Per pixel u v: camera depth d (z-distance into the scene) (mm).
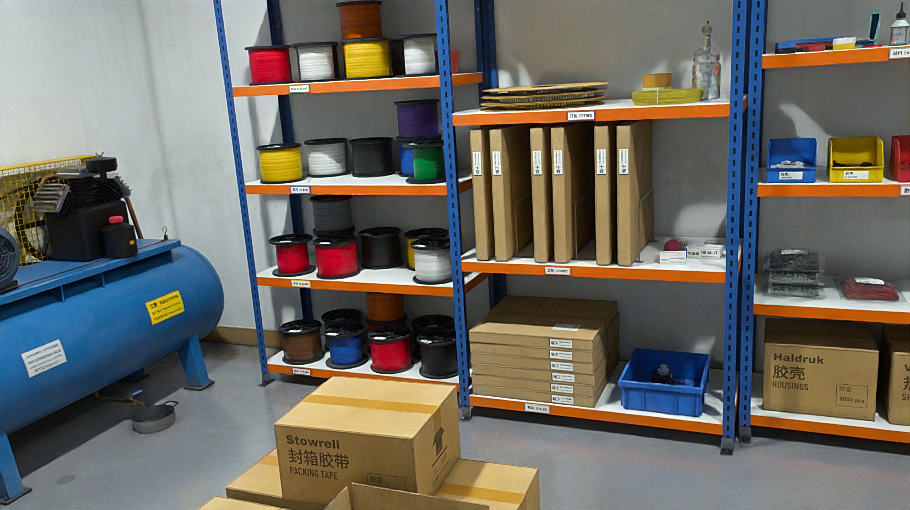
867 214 2977
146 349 3387
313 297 4037
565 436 3019
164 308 3452
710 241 3043
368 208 3785
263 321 4198
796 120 2989
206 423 3336
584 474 2737
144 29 4024
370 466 1811
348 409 1927
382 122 3645
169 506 2707
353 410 1920
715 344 3311
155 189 4128
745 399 2883
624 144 2726
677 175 3201
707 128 3114
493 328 3146
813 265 2774
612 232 2886
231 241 4148
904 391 2719
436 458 1899
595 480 2695
